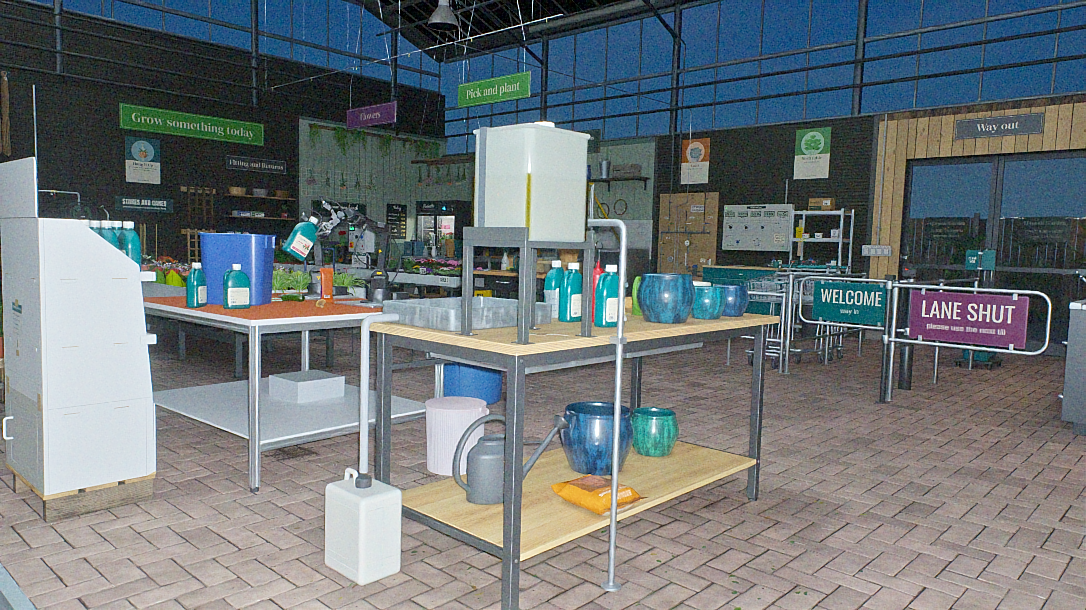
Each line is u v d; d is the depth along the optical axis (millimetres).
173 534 2882
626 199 12809
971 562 2840
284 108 13553
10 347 3242
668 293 2863
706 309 3102
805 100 10655
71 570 2562
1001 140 8995
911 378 6404
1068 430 5080
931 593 2567
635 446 3434
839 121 10286
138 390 3173
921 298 5576
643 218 12579
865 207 10091
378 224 4164
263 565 2631
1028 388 6653
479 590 2480
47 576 2514
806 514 3289
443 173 16131
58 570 2561
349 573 2509
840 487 3687
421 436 4413
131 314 3130
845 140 10240
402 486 3503
